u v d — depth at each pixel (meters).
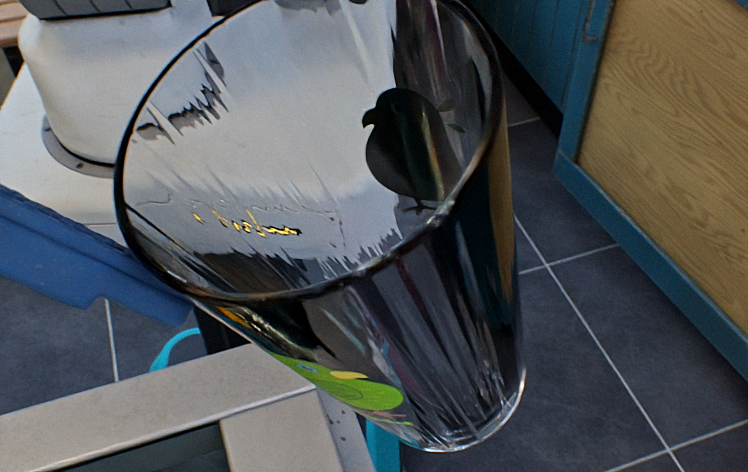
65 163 0.586
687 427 1.471
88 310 1.693
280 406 0.448
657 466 1.417
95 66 0.541
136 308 0.166
